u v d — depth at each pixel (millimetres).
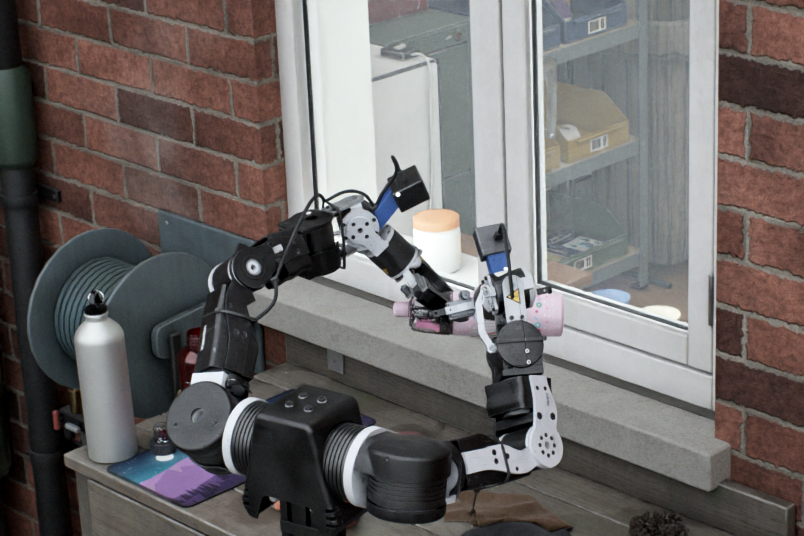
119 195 4203
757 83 3023
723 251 3153
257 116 3832
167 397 3906
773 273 3098
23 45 4293
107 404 3525
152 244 4170
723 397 3233
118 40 4063
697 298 3288
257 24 3777
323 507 2797
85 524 3634
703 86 3164
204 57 3892
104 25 4081
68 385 3993
